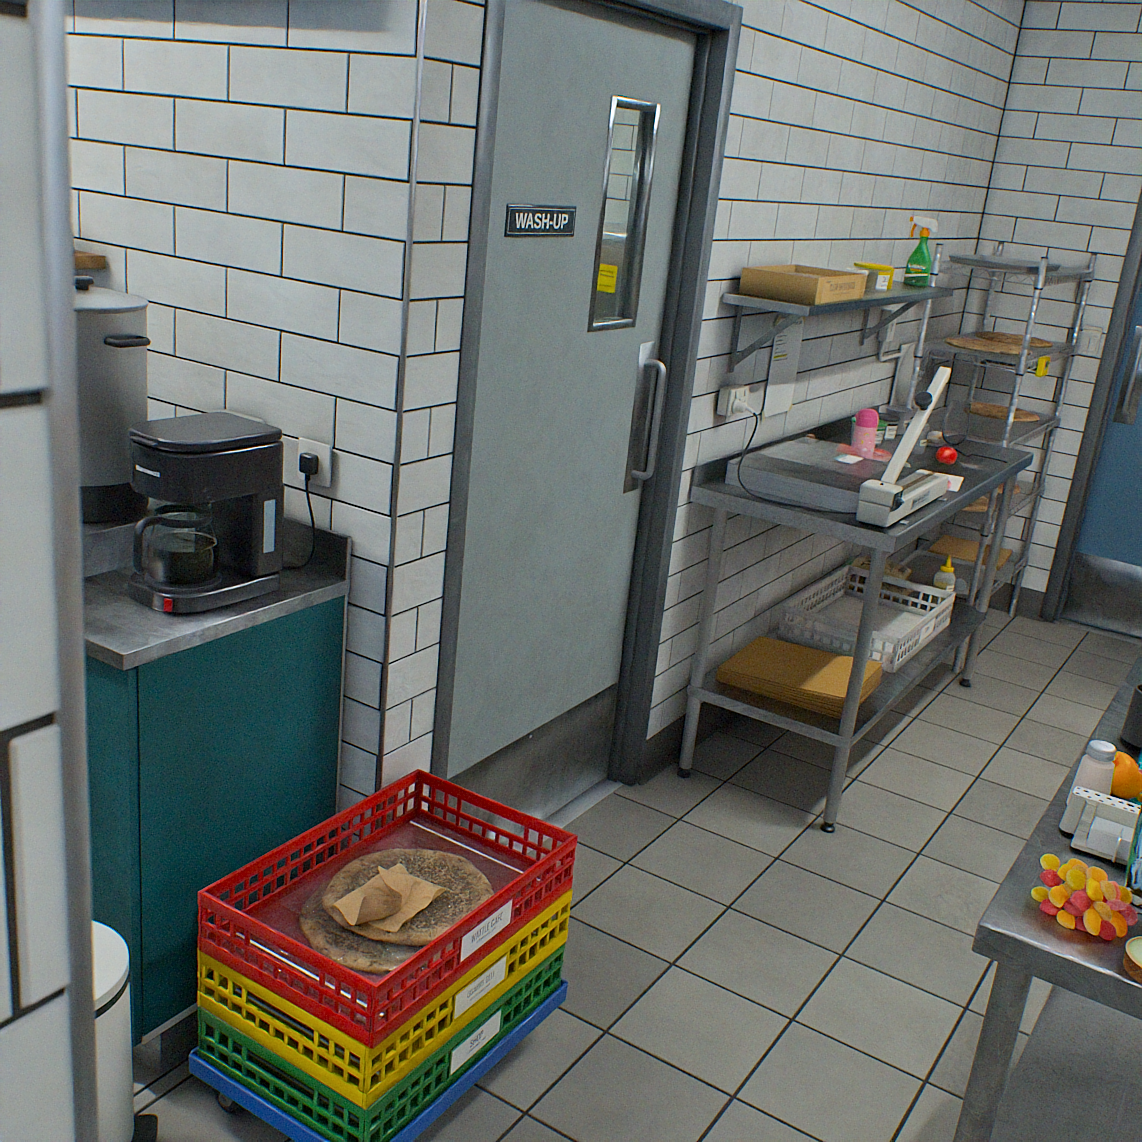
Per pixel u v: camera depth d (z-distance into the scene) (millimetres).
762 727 4134
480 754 3030
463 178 2295
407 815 2616
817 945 2997
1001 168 5150
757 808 3606
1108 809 1737
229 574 2330
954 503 3601
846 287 3414
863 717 3556
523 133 2539
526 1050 2547
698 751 3917
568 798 3499
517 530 2910
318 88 2250
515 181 2558
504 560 2896
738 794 3675
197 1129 2263
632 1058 2556
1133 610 5325
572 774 3481
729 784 3729
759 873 3276
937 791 3821
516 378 2745
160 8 2417
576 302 2872
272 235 2390
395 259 2241
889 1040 2689
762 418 3765
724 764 3850
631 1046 2590
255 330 2470
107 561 2376
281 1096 2175
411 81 2137
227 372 2541
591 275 2897
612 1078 2494
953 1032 2739
